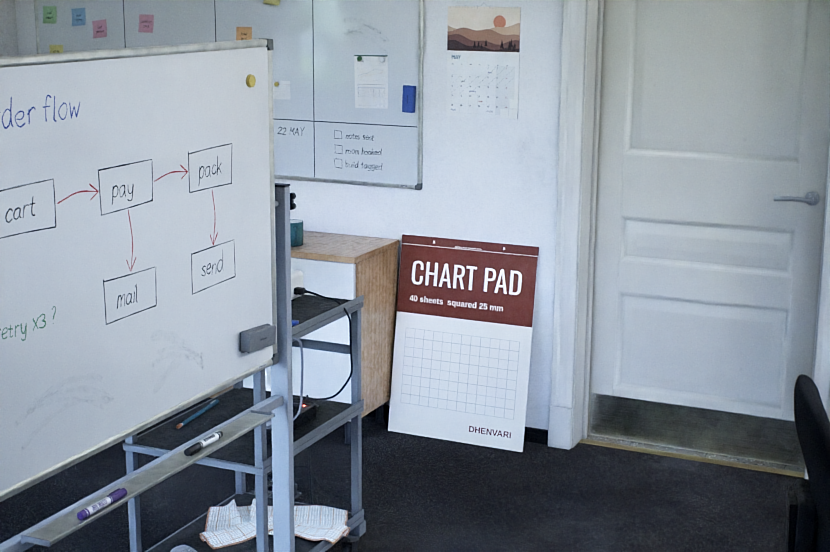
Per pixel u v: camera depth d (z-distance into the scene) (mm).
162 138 2677
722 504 4630
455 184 5166
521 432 5124
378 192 5316
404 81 5155
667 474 4909
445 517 4501
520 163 5034
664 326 5086
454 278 5215
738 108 4804
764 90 4752
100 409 2577
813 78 4667
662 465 4999
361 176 5318
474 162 5113
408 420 5324
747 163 4824
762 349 4943
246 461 3537
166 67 2666
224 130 2885
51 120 2363
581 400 5223
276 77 5393
